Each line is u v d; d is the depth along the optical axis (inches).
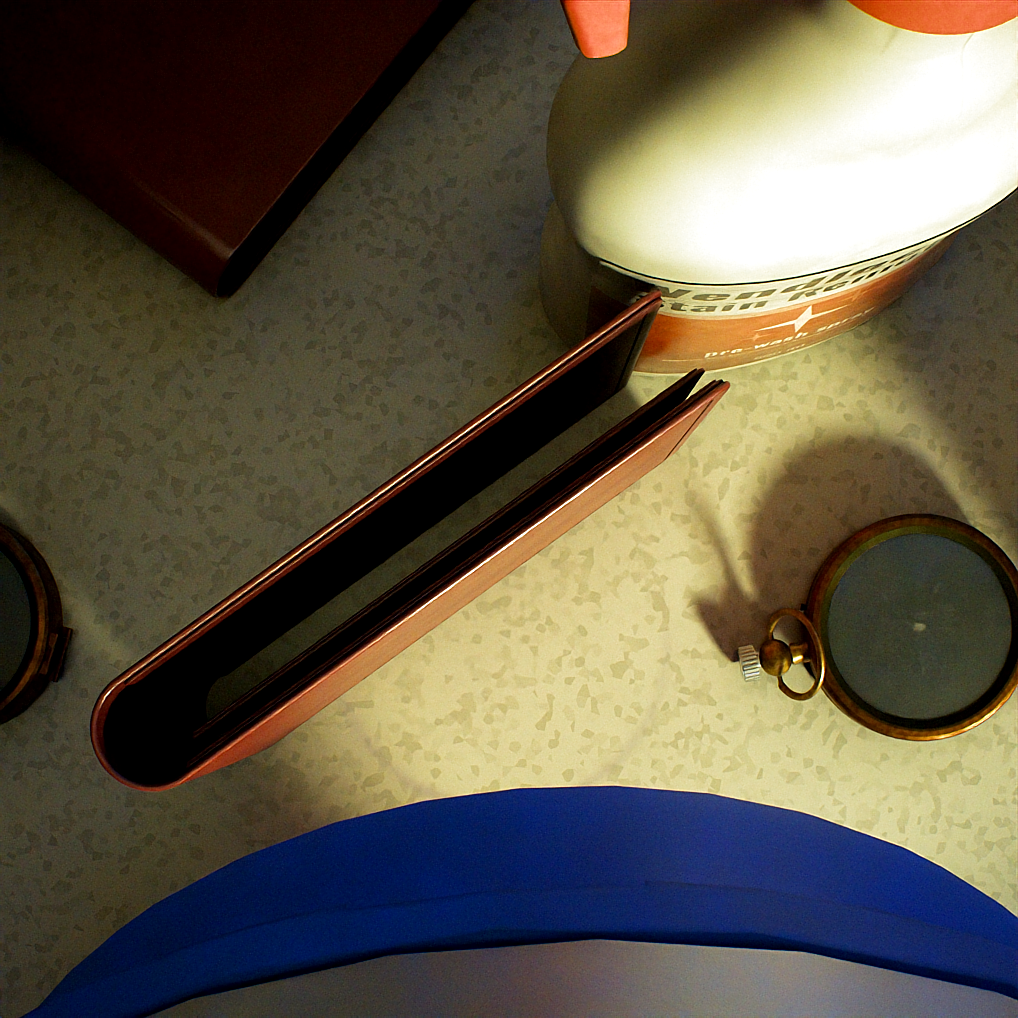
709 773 14.13
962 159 9.41
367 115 14.53
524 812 3.82
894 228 9.92
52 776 14.12
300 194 14.47
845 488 14.34
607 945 1.99
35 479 14.35
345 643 11.85
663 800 3.95
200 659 11.86
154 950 3.61
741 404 14.41
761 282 10.58
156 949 3.61
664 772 14.13
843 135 8.55
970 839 14.07
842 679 13.78
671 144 9.16
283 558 10.50
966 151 9.34
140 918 3.97
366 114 14.53
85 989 2.19
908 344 14.45
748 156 8.97
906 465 14.36
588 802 3.90
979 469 14.36
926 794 14.11
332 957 2.05
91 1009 2.12
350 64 13.84
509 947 2.00
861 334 14.46
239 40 13.85
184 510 14.33
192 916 3.70
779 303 11.83
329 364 14.44
